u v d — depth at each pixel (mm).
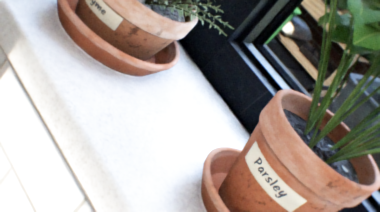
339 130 475
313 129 473
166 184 441
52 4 538
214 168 482
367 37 307
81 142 427
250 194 429
